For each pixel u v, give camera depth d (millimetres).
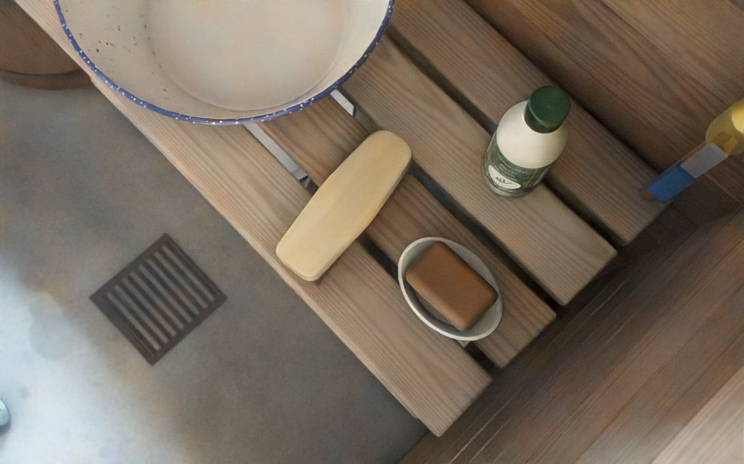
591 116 733
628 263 949
